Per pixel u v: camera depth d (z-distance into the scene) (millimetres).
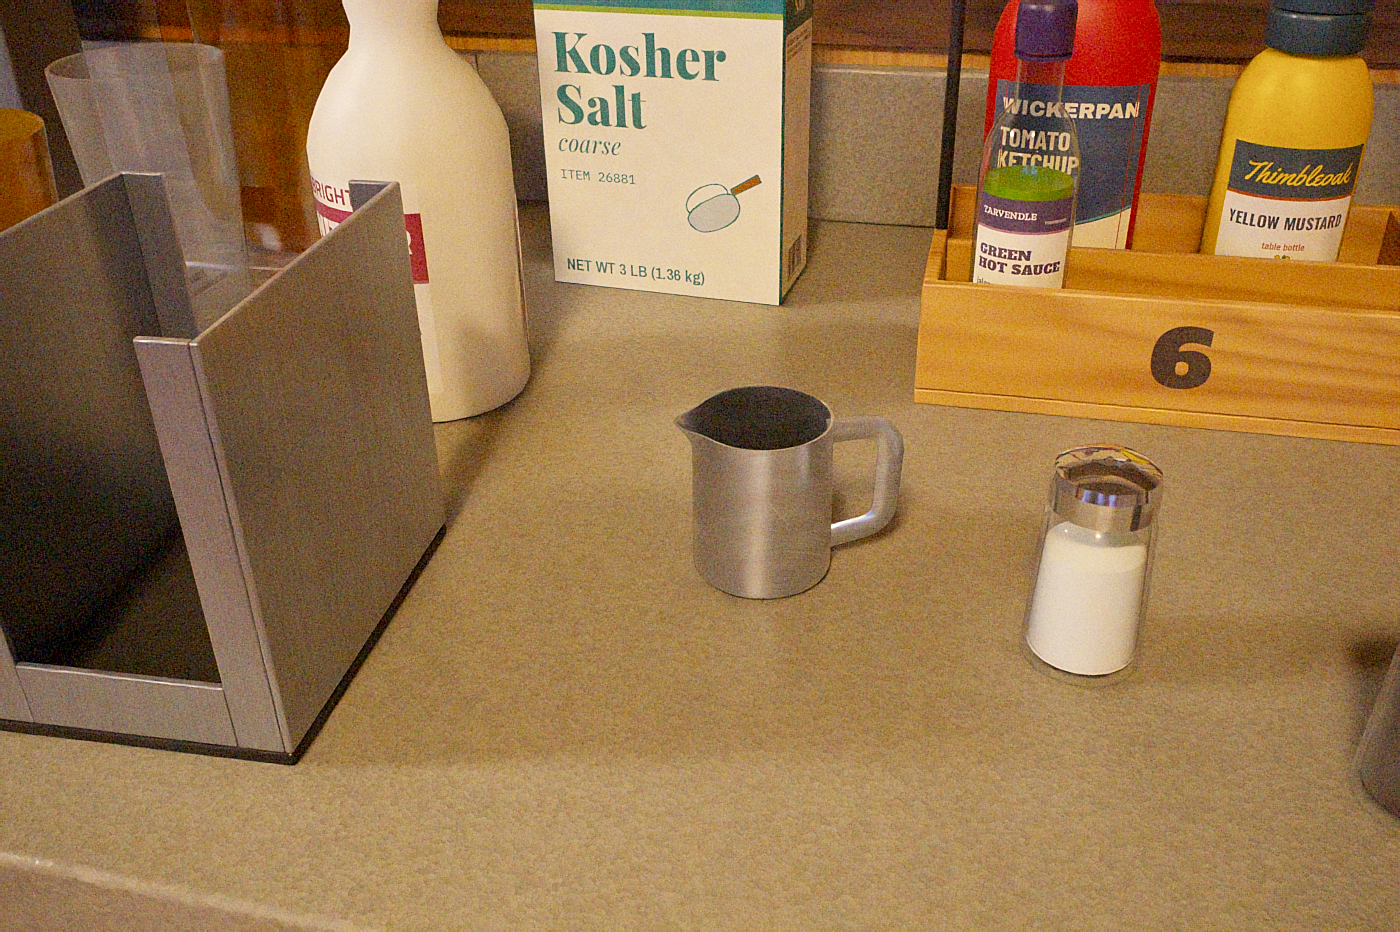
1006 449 576
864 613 471
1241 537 510
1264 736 410
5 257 411
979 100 784
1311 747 405
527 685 439
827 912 352
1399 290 611
